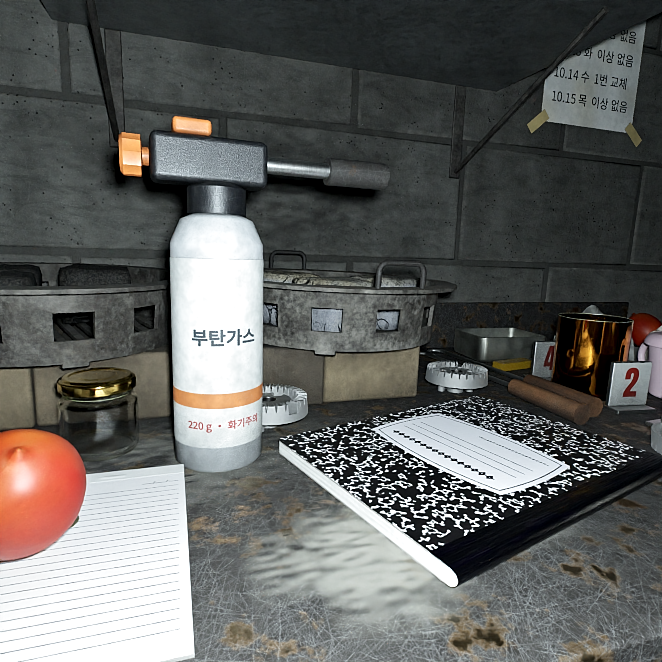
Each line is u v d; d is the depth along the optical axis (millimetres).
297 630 205
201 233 317
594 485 320
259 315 348
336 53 659
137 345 430
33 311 365
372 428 411
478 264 847
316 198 731
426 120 764
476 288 850
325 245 749
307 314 456
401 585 235
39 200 620
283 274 532
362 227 763
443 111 771
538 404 513
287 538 270
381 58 671
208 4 538
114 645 187
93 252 653
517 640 204
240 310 330
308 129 709
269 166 346
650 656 211
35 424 420
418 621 212
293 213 724
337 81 711
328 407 498
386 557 255
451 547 247
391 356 523
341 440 382
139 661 183
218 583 232
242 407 344
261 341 356
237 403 341
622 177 906
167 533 261
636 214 939
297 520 288
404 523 268
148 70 632
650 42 871
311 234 739
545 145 842
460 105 773
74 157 623
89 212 640
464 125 786
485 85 764
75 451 229
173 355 344
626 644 205
